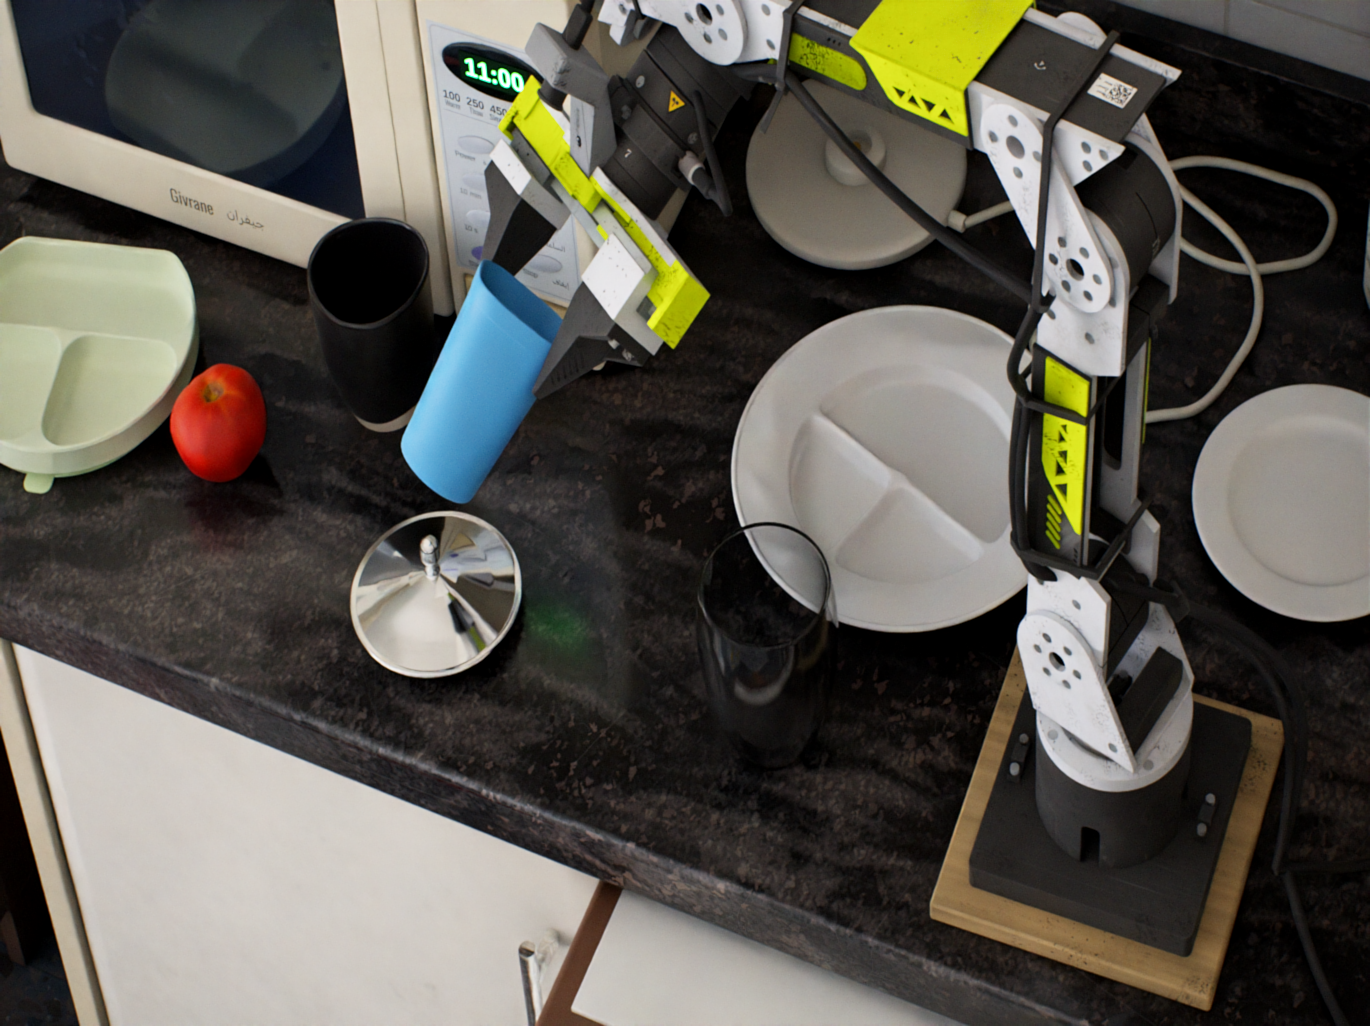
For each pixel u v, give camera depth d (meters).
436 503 2.358
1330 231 2.430
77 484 2.390
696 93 2.005
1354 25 2.400
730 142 2.526
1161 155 1.869
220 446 2.340
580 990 2.199
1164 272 1.908
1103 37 1.855
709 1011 2.184
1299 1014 2.092
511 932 2.357
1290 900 2.116
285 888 2.450
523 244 2.075
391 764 2.251
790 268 2.454
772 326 2.425
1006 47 1.864
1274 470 2.310
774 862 2.180
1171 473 2.329
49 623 2.331
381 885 2.393
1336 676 2.227
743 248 2.468
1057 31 1.864
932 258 2.450
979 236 2.458
